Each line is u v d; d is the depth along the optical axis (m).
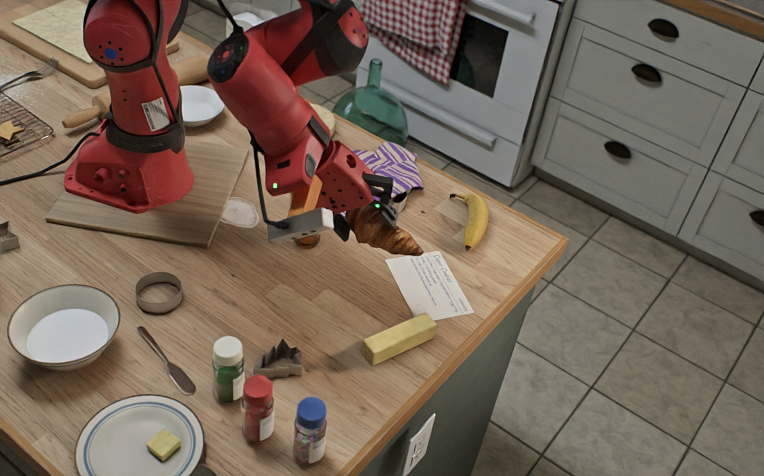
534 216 2.986
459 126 2.980
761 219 2.570
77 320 1.178
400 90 3.105
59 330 1.161
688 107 2.568
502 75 2.788
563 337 2.551
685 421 2.356
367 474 1.237
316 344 1.237
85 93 1.665
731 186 2.602
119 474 1.033
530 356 2.475
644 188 2.812
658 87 2.597
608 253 2.877
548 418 2.310
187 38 1.875
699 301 2.743
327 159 1.098
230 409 1.133
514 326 1.577
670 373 2.488
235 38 1.006
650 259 2.878
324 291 1.322
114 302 1.168
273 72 1.009
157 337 1.213
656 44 2.522
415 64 2.968
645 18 2.503
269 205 1.467
